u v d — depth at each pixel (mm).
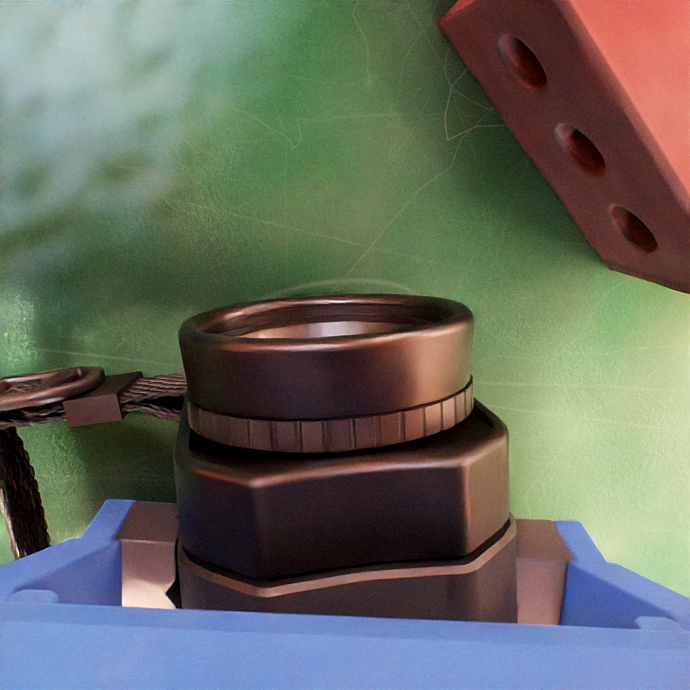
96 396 143
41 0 161
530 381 206
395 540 107
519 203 194
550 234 197
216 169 176
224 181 177
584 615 121
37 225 171
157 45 167
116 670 78
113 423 185
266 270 184
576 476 216
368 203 186
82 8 162
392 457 107
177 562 125
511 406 207
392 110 181
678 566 232
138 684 76
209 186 177
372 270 190
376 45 177
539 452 212
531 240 197
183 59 169
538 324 203
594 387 211
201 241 179
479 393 204
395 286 192
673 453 222
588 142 172
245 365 110
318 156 180
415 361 111
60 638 82
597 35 134
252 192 179
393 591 106
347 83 178
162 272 179
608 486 220
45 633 83
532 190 194
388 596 107
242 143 176
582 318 205
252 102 174
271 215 181
